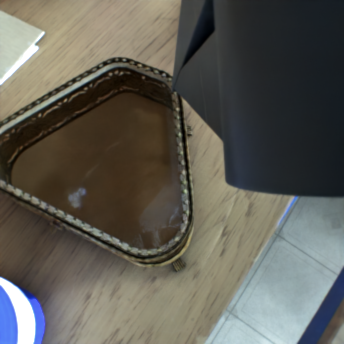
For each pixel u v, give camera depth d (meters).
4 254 0.238
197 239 0.240
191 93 0.068
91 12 0.311
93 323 0.222
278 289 1.057
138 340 0.219
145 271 0.233
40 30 0.300
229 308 1.041
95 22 0.307
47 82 0.286
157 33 0.301
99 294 0.228
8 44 0.296
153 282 0.231
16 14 0.313
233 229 0.242
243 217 0.245
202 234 0.241
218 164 0.258
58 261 0.236
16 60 0.290
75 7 0.314
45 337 0.220
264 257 1.090
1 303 0.157
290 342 1.004
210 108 0.055
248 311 1.037
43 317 0.221
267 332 1.015
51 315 0.224
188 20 0.063
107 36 0.301
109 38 0.300
